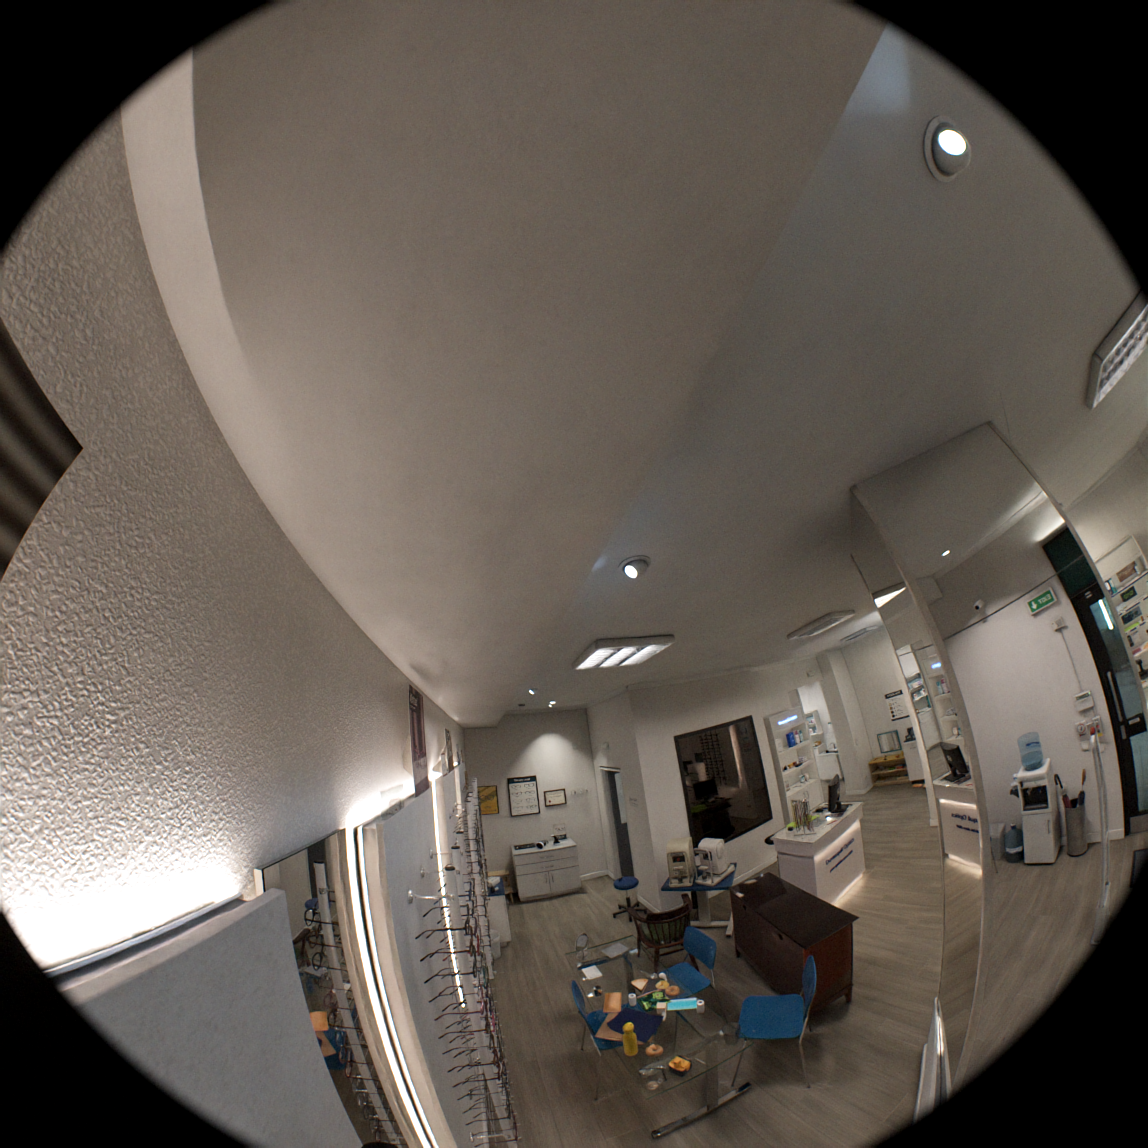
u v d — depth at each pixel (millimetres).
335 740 553
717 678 4420
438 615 755
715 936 1885
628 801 3735
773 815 3409
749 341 458
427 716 1740
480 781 4538
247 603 317
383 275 167
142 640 142
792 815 3384
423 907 656
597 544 563
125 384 89
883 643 4475
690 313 226
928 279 228
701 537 1074
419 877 710
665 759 3631
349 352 217
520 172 116
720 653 3106
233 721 260
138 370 97
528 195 133
